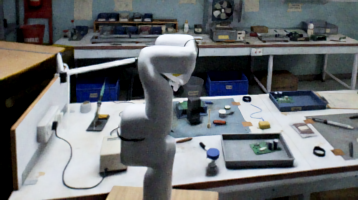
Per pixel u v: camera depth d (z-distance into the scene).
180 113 1.659
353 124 1.704
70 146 1.351
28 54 1.921
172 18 3.797
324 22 4.248
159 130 0.854
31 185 1.137
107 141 1.289
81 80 3.425
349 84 4.279
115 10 3.629
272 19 4.098
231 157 1.356
